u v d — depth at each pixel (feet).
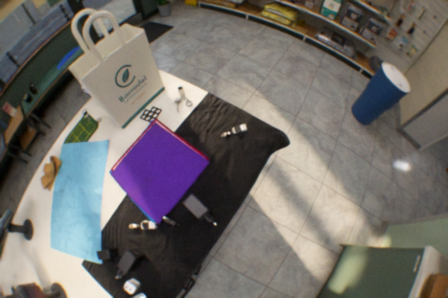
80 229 1.388
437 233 1.842
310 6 6.153
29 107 3.987
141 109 1.961
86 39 0.919
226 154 1.787
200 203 1.382
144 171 1.667
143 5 7.534
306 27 7.397
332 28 6.924
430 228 2.134
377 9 4.249
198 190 1.636
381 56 6.218
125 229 1.443
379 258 2.270
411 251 1.616
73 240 1.325
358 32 5.653
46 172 1.486
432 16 2.745
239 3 7.810
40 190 1.508
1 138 3.431
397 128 5.479
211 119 1.950
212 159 1.764
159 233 1.455
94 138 1.837
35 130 4.683
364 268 2.477
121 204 1.544
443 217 1.870
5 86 3.220
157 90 2.014
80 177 1.626
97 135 1.854
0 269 0.798
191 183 1.637
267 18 7.518
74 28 0.975
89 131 1.868
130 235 1.423
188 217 1.530
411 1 3.002
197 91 2.115
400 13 3.902
